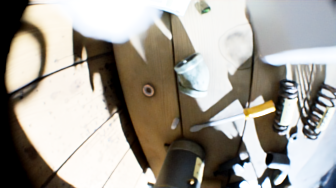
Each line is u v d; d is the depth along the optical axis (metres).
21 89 0.084
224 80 0.252
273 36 0.051
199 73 0.210
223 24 0.206
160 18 0.224
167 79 0.279
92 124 0.242
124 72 0.296
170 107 0.309
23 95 0.087
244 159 0.318
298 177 1.502
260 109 0.234
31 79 0.102
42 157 0.108
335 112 0.876
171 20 0.223
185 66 0.201
